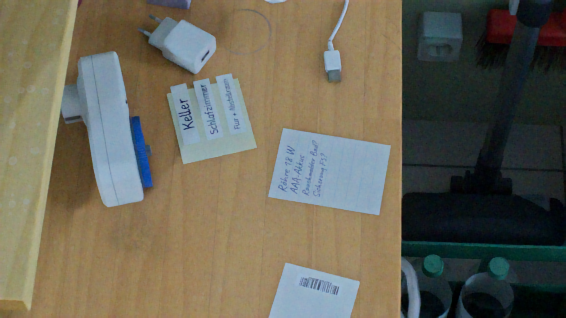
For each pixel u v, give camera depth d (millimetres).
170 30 1231
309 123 1201
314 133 1195
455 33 1880
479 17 1906
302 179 1171
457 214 2051
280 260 1132
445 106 2147
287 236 1144
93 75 1145
